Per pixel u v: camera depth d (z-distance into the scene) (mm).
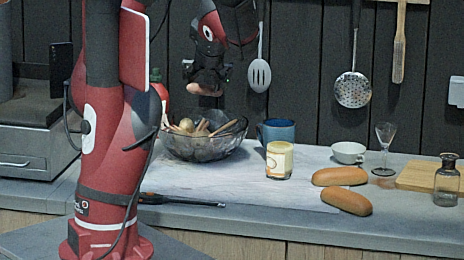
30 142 3472
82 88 3024
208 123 3799
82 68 3054
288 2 3740
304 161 3700
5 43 3626
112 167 2893
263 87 3771
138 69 2805
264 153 3755
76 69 3071
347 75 3705
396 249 3233
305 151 3778
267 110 3868
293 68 3793
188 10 3813
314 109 3815
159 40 3859
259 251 3325
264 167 3649
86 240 2937
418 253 3224
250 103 3854
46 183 3511
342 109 3797
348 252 3273
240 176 3580
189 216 3331
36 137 3464
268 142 3646
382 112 3772
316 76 3785
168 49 3878
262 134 3874
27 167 3494
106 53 2837
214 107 3882
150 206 3377
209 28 3419
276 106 3838
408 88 3734
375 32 3711
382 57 3725
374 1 3685
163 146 3804
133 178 2912
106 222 2924
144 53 2783
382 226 3284
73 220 3003
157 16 3838
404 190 3515
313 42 3758
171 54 3864
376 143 3803
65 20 3907
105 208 2913
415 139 3773
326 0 3714
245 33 3258
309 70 3785
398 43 3642
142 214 3359
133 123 2895
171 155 3724
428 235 3236
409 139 3777
